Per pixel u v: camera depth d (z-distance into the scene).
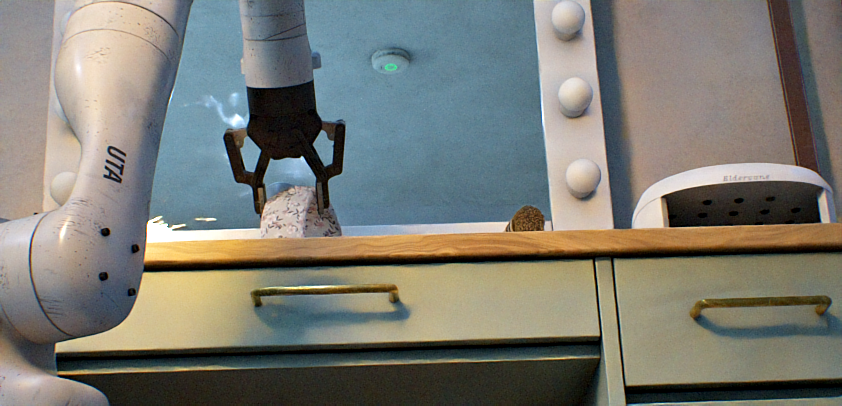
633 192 2.039
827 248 1.473
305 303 1.435
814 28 2.152
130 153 1.088
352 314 1.432
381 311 1.434
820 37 2.146
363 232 1.893
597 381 1.467
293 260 1.442
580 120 1.966
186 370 1.425
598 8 2.153
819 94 2.109
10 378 0.988
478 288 1.446
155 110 1.130
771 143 2.076
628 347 1.427
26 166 2.025
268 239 1.447
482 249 1.450
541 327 1.433
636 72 2.114
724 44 2.136
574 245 1.455
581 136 1.957
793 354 1.430
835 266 1.468
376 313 1.433
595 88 1.986
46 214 1.041
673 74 2.114
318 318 1.429
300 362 1.432
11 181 2.016
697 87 2.107
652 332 1.434
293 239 1.448
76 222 1.020
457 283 1.448
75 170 1.914
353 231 1.893
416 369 1.452
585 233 1.460
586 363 1.458
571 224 1.907
